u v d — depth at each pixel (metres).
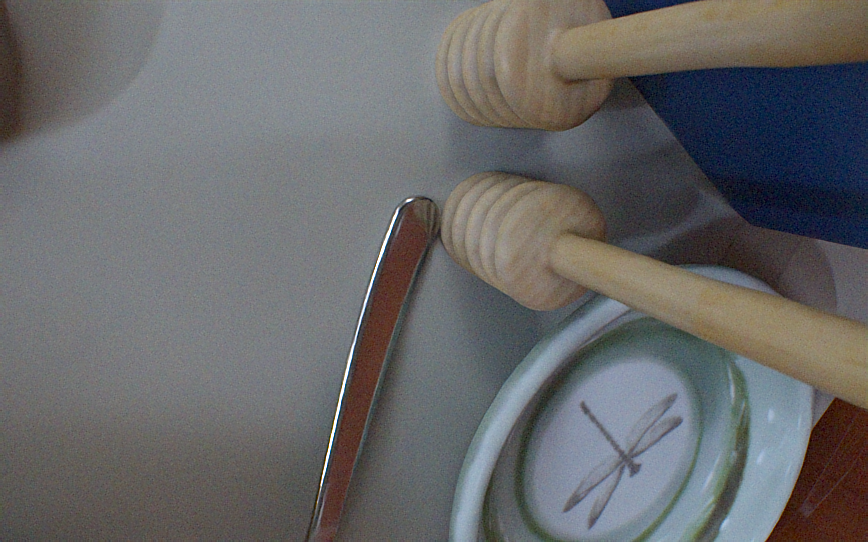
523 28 0.071
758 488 0.137
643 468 0.132
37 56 0.071
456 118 0.098
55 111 0.073
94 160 0.077
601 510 0.129
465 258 0.096
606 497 0.129
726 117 0.096
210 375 0.091
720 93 0.091
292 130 0.087
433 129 0.096
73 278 0.079
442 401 0.112
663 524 0.139
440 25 0.092
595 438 0.122
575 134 0.109
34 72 0.071
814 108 0.080
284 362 0.096
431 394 0.111
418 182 0.098
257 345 0.093
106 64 0.074
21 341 0.079
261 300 0.091
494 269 0.086
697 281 0.058
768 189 0.109
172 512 0.094
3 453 0.081
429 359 0.108
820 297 0.159
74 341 0.081
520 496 0.116
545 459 0.117
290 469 0.102
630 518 0.135
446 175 0.100
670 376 0.127
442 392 0.112
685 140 0.112
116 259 0.081
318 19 0.084
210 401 0.092
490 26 0.076
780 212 0.114
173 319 0.086
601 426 0.122
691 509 0.140
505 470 0.111
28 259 0.076
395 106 0.092
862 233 0.101
